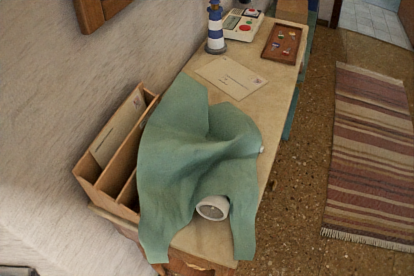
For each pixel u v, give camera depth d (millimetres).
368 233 1270
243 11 997
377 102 1879
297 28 976
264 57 861
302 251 1257
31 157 396
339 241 1270
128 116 588
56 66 400
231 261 488
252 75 812
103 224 653
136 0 541
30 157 394
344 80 2032
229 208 557
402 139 1649
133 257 866
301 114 1822
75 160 507
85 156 493
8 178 355
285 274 1191
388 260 1166
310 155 1613
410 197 1373
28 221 409
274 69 832
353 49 2334
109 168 510
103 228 657
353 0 3121
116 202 488
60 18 374
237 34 913
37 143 403
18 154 368
